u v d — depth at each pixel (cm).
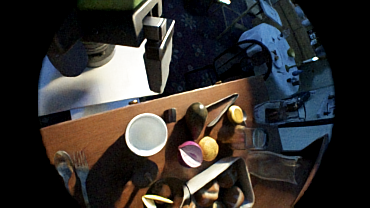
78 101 41.0
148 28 7.5
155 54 8.3
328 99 145.4
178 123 39.4
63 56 10.8
